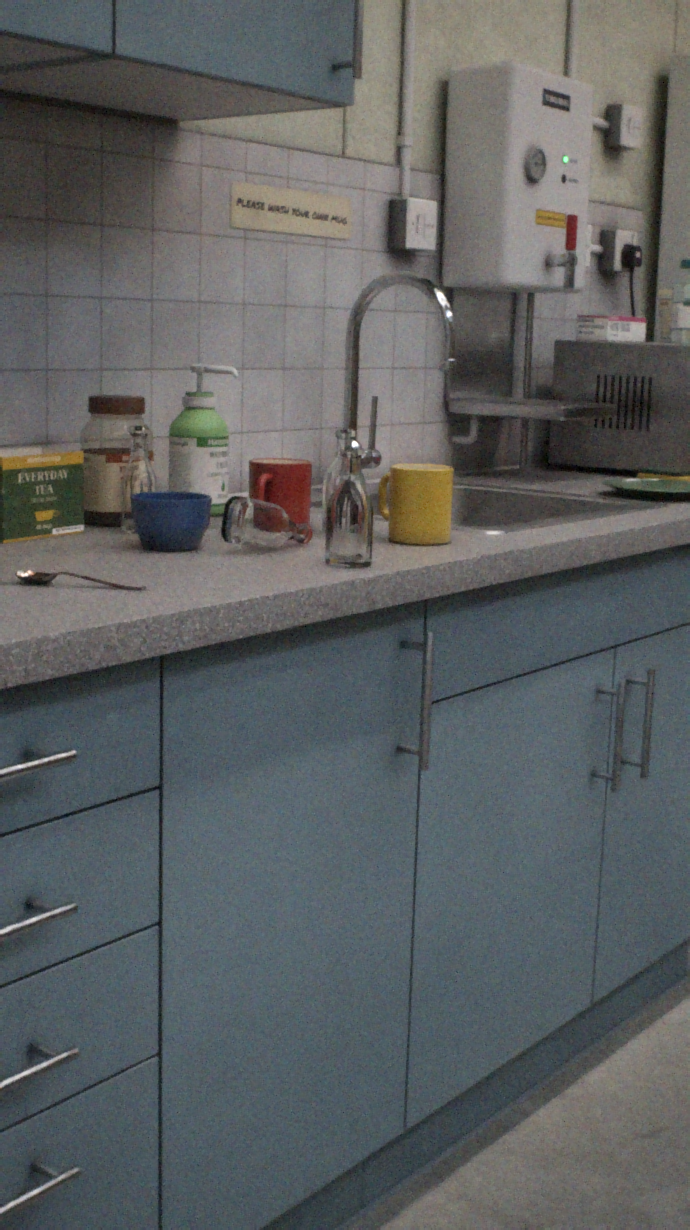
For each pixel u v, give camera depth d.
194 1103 1.594
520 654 2.008
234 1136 1.657
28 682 1.280
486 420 2.920
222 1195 1.654
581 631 2.135
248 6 1.803
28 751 1.335
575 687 2.143
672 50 3.343
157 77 1.792
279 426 2.436
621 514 2.291
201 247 2.239
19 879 1.355
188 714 1.505
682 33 3.370
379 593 1.666
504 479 2.792
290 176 2.374
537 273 2.722
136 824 1.466
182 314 2.227
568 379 2.972
